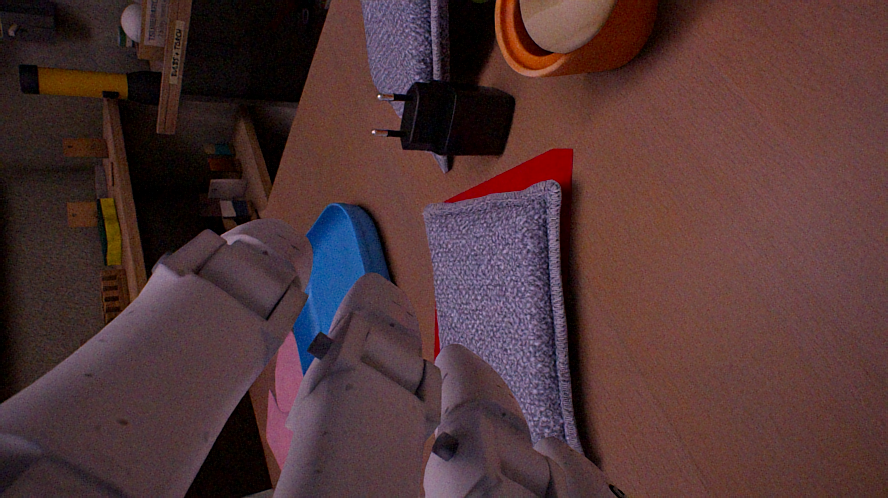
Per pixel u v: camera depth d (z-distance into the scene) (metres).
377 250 0.428
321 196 0.536
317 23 1.188
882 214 0.174
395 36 0.314
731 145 0.211
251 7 1.103
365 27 0.363
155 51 0.928
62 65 1.056
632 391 0.256
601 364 0.269
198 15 1.076
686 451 0.235
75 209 1.106
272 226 0.084
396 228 0.422
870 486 0.182
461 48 0.342
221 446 1.042
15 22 0.920
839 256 0.184
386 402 0.061
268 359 0.058
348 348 0.065
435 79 0.313
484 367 0.095
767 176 0.201
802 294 0.194
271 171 1.397
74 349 1.044
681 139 0.228
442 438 0.073
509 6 0.246
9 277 1.071
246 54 1.184
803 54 0.189
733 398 0.217
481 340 0.303
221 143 1.263
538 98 0.292
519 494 0.063
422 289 0.398
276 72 1.250
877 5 0.172
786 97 0.194
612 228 0.259
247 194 1.180
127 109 1.102
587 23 0.199
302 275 0.078
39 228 1.151
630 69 0.245
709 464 0.227
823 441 0.192
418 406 0.064
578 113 0.271
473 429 0.072
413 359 0.074
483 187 0.329
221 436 1.052
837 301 0.186
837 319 0.186
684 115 0.226
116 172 0.972
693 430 0.232
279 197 0.635
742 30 0.205
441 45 0.305
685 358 0.233
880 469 0.179
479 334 0.304
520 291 0.277
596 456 0.276
